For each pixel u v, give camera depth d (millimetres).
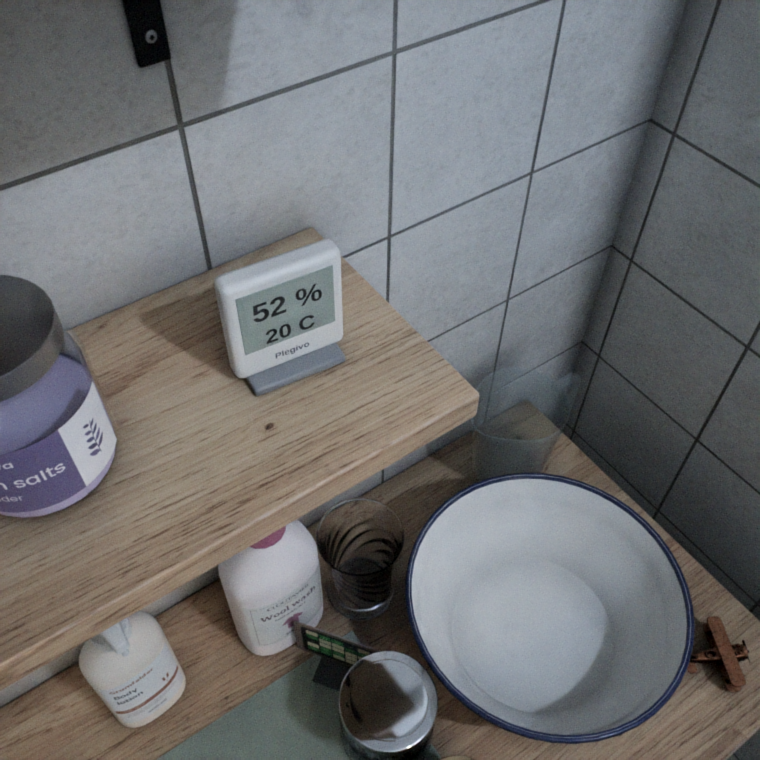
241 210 520
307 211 556
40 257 456
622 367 928
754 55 624
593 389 994
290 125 499
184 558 398
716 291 761
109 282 496
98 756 712
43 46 382
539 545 829
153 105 435
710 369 812
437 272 696
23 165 415
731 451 839
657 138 739
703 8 642
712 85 667
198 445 442
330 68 488
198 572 411
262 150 499
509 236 726
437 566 781
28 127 403
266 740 720
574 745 720
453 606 798
